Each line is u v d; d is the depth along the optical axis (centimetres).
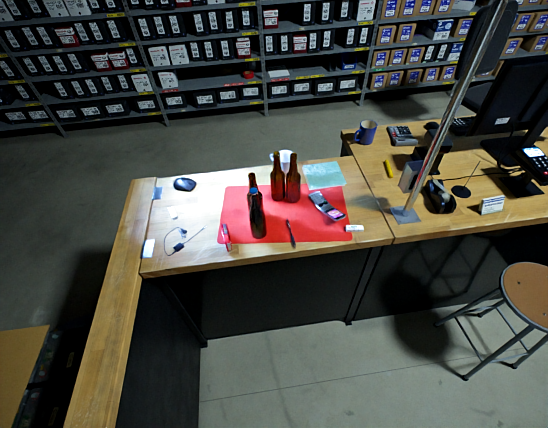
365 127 146.9
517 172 129.5
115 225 244.0
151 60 300.8
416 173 101.4
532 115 121.5
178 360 134.4
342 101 362.4
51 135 336.5
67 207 259.8
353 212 117.8
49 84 326.3
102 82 296.8
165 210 122.3
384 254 127.2
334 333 180.3
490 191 122.5
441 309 187.6
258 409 156.0
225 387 163.3
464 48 232.0
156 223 117.8
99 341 88.1
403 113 339.5
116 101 310.3
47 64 278.3
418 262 137.2
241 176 134.5
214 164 291.4
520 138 142.7
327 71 321.5
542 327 114.9
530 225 125.9
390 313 183.1
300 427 150.2
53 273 215.8
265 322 168.2
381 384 161.5
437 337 176.5
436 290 165.5
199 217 119.0
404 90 374.7
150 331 107.8
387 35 297.6
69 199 266.4
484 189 123.4
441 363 167.2
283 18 300.1
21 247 232.6
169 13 263.0
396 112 341.5
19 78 281.1
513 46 324.8
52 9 247.5
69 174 289.6
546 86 112.0
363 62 333.7
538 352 169.1
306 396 159.1
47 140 330.1
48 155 311.5
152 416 100.4
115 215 251.4
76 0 243.8
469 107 243.8
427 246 127.2
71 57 275.8
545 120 121.4
